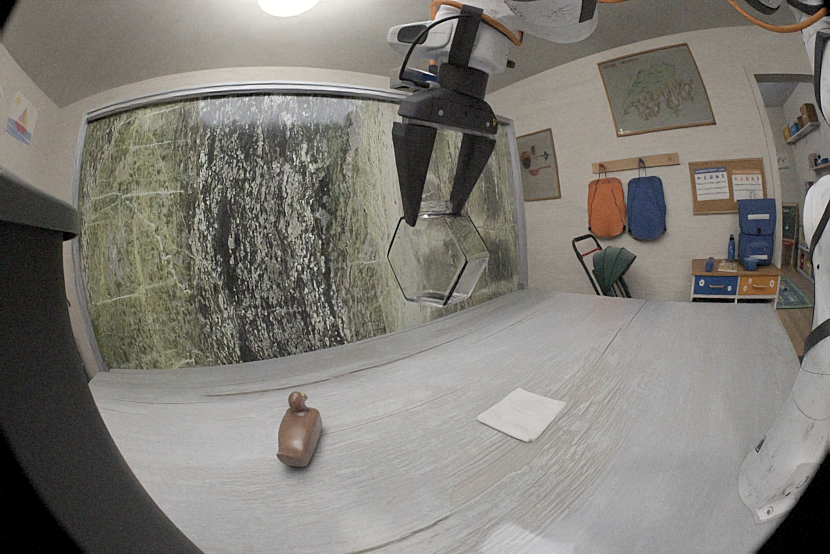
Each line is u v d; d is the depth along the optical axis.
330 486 0.262
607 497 0.156
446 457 0.335
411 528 0.189
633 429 0.263
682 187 1.246
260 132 0.703
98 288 0.359
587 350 0.595
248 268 0.687
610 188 1.716
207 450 0.260
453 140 1.104
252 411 0.428
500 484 0.255
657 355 0.441
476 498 0.236
